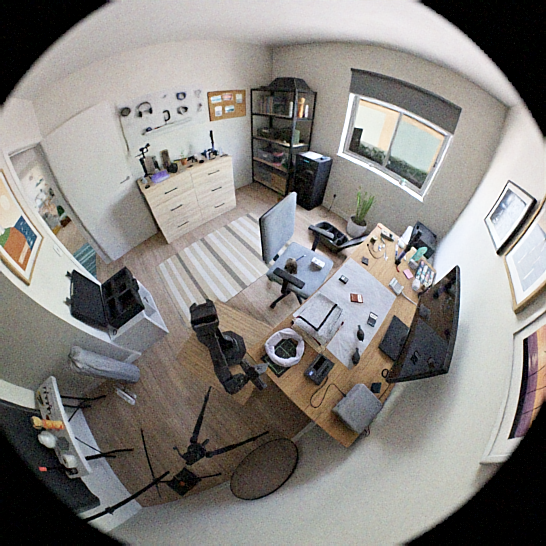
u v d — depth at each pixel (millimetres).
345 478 308
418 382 514
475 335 330
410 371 468
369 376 707
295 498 315
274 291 1837
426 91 574
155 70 839
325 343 809
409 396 494
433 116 732
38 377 398
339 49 819
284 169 2459
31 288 364
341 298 979
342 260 2094
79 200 1188
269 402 1210
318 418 607
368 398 578
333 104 1520
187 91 1297
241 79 1539
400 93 827
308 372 717
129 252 2143
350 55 818
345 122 1601
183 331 1554
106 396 1022
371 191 1965
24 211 332
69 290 762
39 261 489
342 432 548
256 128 2373
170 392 1197
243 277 1925
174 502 427
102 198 1425
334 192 2454
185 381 1276
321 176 2206
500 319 215
